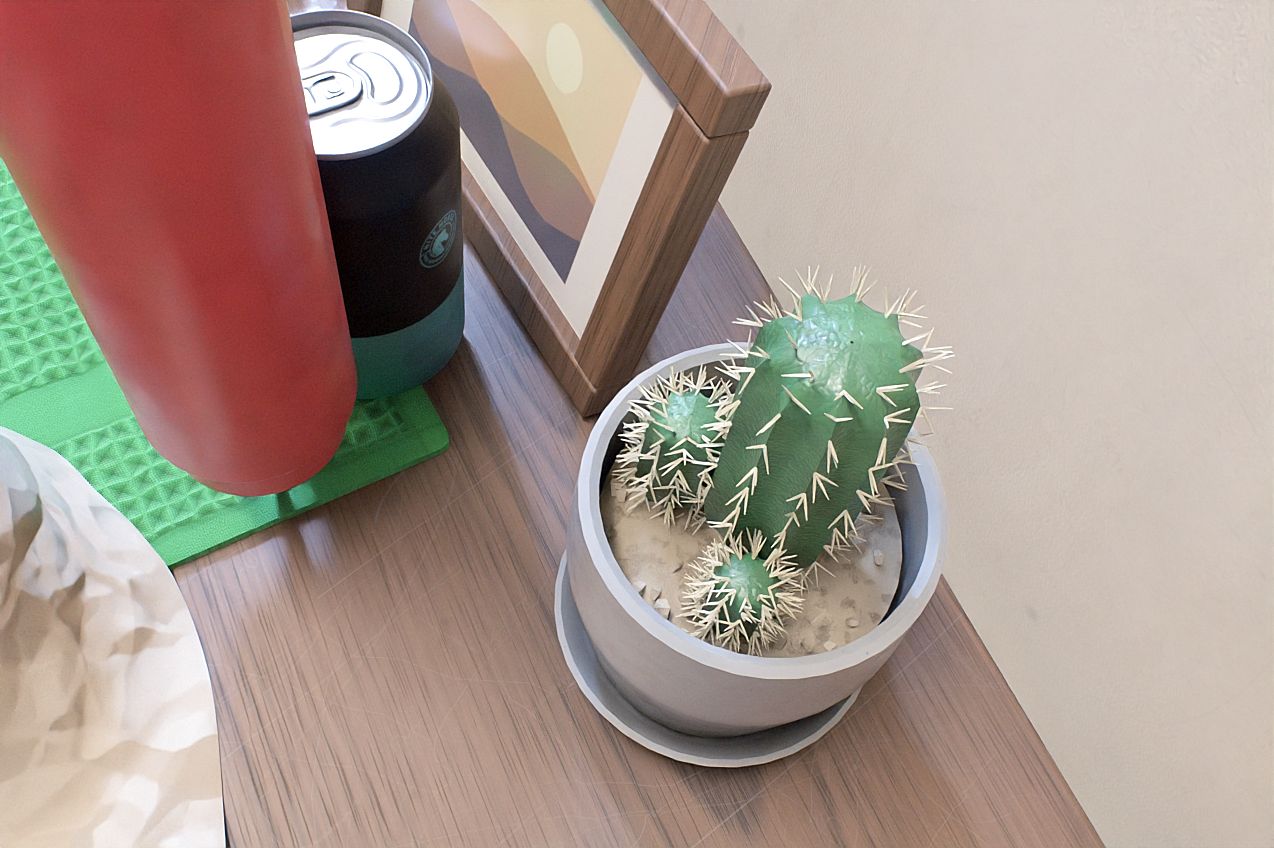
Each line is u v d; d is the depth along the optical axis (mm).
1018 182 304
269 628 330
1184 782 321
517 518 352
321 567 339
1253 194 239
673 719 296
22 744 288
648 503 283
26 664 285
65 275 230
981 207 321
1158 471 291
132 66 175
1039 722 379
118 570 319
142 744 310
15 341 361
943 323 355
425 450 356
